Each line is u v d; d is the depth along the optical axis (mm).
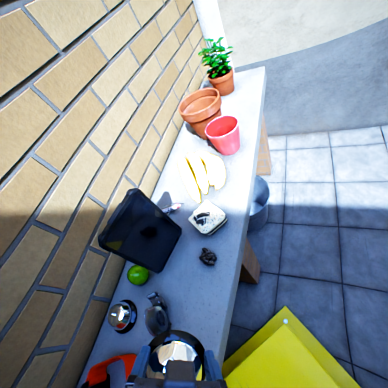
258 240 1152
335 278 891
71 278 441
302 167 1285
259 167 1316
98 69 486
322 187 1156
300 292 921
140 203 419
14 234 343
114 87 535
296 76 1100
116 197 561
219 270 468
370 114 1165
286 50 1002
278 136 1511
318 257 970
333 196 1100
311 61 1014
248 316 957
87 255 478
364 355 732
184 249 536
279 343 416
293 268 993
